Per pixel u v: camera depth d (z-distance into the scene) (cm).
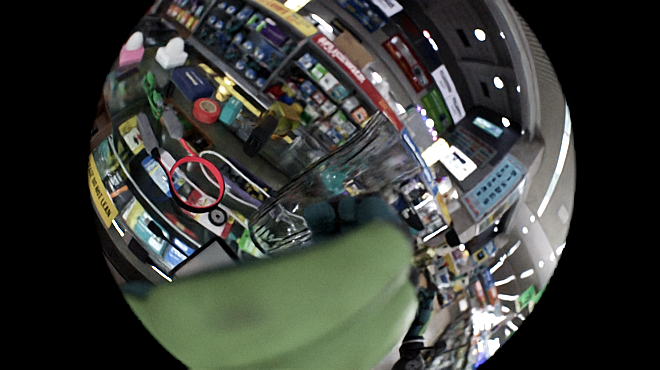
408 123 160.1
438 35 533.1
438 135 912.0
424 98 774.5
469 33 341.6
